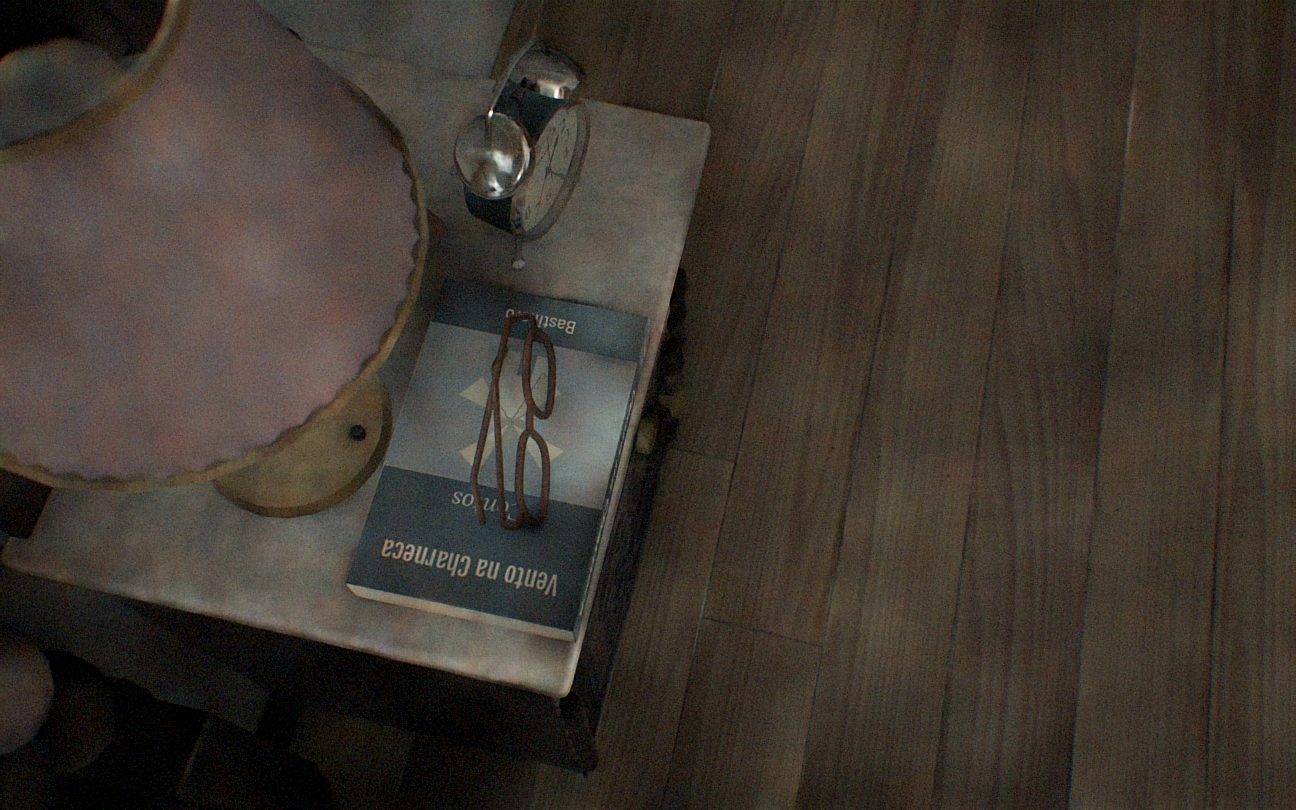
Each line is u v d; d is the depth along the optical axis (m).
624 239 0.790
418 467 0.694
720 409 1.483
